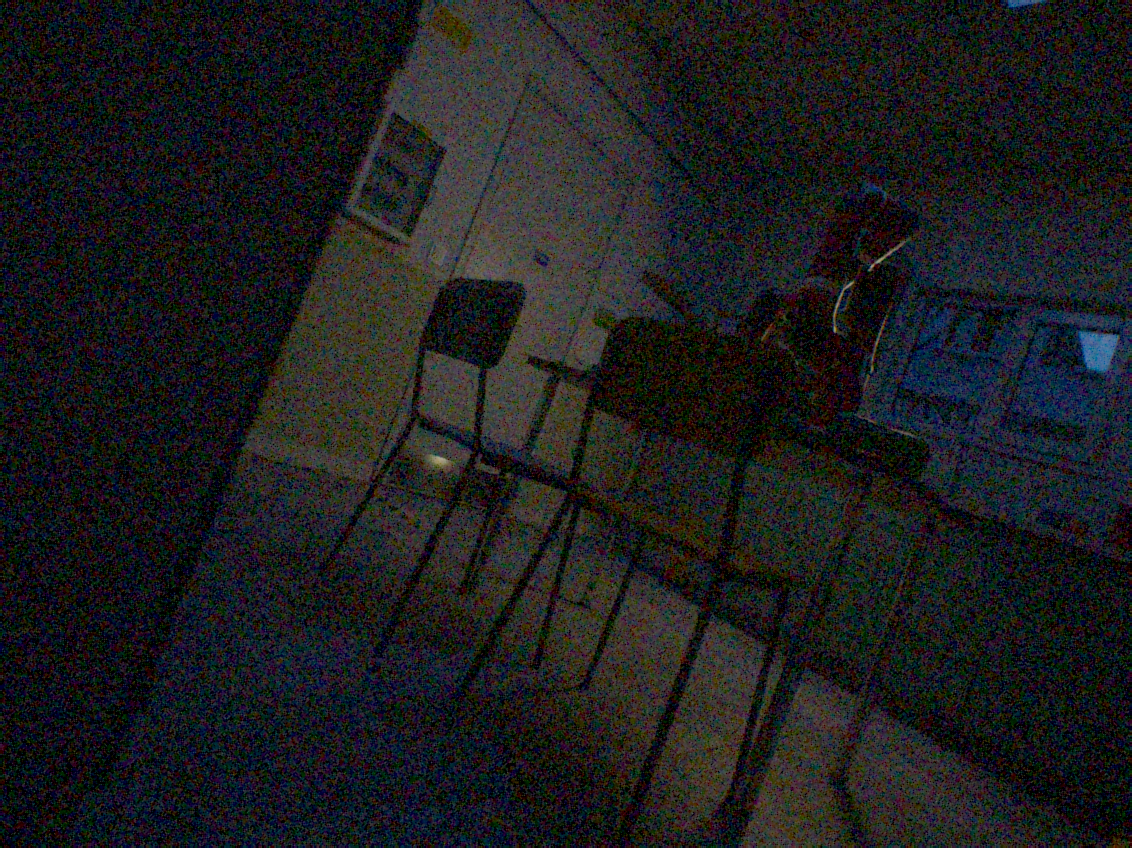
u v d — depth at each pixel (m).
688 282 4.250
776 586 1.226
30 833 0.547
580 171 3.420
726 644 2.665
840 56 3.034
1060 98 2.765
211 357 0.556
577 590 2.543
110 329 0.503
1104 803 2.094
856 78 3.133
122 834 0.658
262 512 1.901
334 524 2.081
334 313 2.703
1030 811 2.049
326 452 2.822
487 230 3.117
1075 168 3.137
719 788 1.316
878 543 2.770
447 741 1.078
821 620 1.256
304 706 1.010
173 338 0.534
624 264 3.805
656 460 4.379
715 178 4.189
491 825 0.908
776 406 1.014
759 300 2.050
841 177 4.022
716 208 4.268
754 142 4.035
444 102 2.815
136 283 0.508
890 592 2.685
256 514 1.861
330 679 1.122
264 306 0.576
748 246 4.376
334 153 0.585
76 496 0.514
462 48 2.809
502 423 3.461
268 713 0.955
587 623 2.131
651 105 3.654
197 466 0.569
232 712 0.923
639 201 3.768
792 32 3.007
